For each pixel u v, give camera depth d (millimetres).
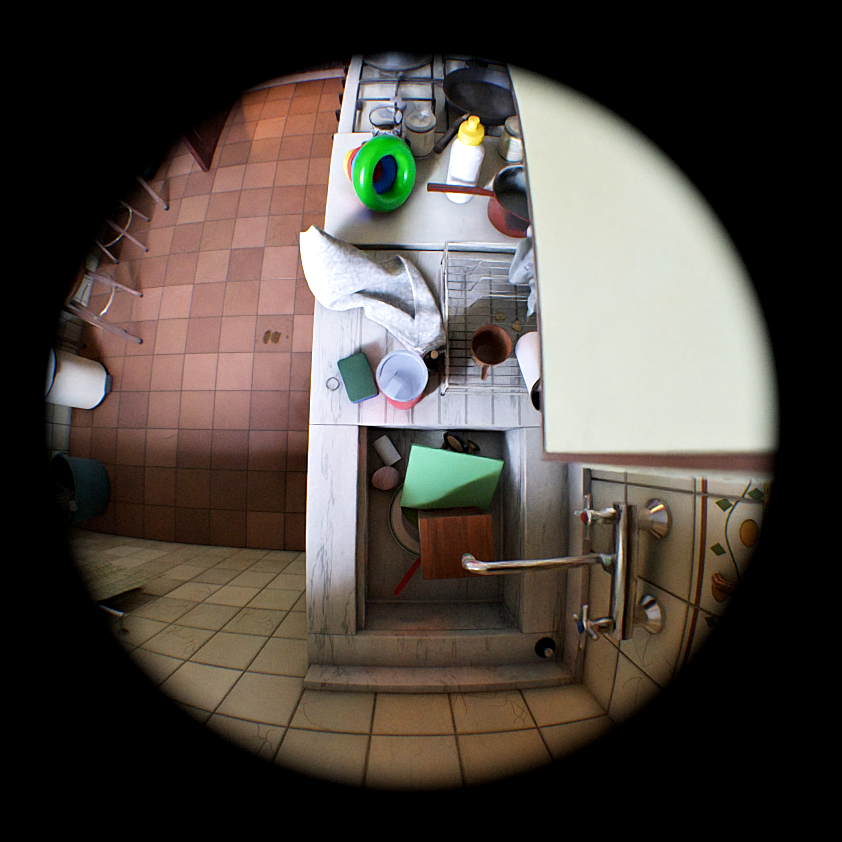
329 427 703
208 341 1613
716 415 55
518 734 478
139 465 1553
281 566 1306
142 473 1549
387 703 569
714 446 55
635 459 79
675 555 405
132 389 1587
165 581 1046
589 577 627
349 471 696
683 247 60
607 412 93
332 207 733
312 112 1749
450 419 708
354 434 703
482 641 667
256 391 1593
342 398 709
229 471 1557
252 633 790
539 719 510
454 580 842
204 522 1533
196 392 1589
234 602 956
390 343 721
